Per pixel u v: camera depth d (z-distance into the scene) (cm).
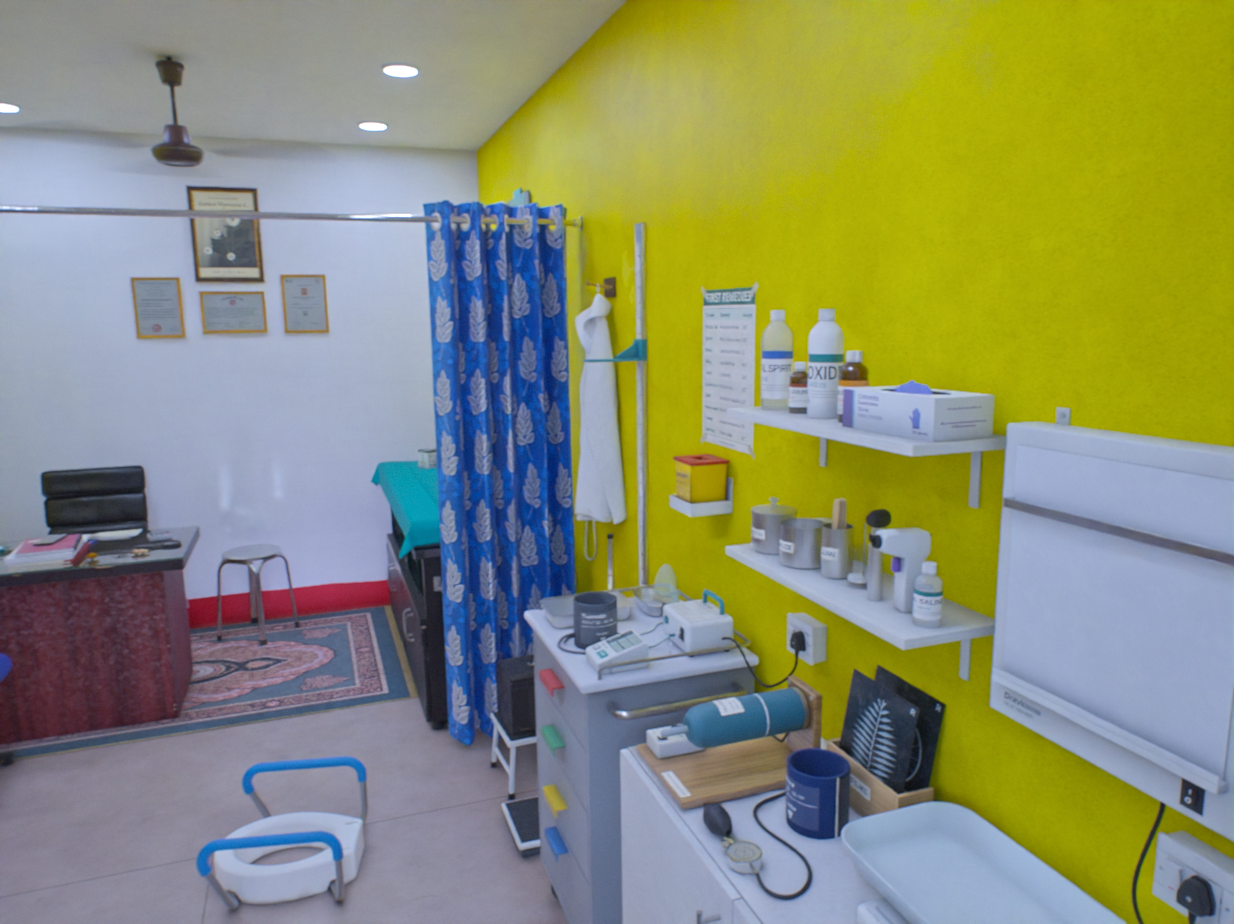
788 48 191.6
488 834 299.9
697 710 174.4
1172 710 108.8
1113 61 116.9
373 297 512.9
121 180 460.5
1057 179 126.8
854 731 172.1
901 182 159.3
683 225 249.9
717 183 228.1
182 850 293.3
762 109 203.9
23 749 364.2
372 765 347.9
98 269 463.2
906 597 147.6
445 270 319.5
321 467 517.8
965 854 145.0
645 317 281.7
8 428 460.4
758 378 214.9
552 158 369.8
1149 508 109.8
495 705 351.7
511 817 299.6
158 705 387.5
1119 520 114.0
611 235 307.5
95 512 467.6
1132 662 113.7
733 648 215.3
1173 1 108.4
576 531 375.8
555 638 231.5
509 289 335.2
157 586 379.8
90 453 475.3
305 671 441.7
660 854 174.8
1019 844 143.3
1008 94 134.2
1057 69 125.4
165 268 473.8
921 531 146.7
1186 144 108.2
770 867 152.0
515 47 325.0
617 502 310.4
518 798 322.2
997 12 135.1
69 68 343.0
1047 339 130.5
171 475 490.7
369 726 381.6
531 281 334.8
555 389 347.1
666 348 268.1
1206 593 103.5
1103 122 119.0
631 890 194.2
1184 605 106.3
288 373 503.4
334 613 529.7
